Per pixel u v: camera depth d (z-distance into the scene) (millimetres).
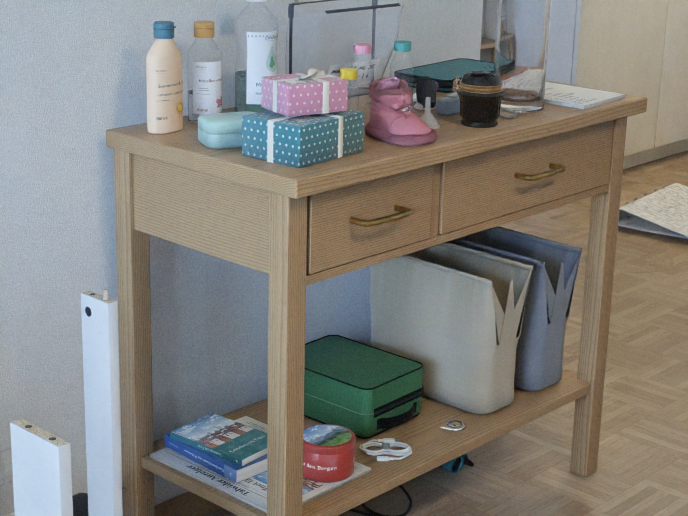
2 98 2068
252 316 2568
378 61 2469
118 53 2206
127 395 2328
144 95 2264
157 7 2243
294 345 2041
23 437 1539
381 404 2442
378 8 2408
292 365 2048
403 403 2489
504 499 2674
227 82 2391
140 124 2234
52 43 2111
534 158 2386
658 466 2827
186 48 2306
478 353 2508
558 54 4750
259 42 2268
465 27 2835
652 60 5062
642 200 4541
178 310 2428
